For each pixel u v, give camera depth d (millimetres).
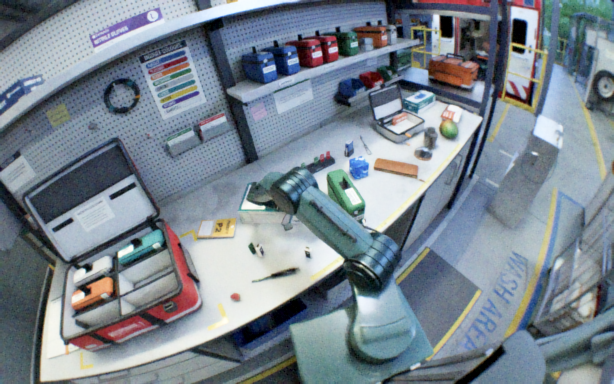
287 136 1238
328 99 1256
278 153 1157
